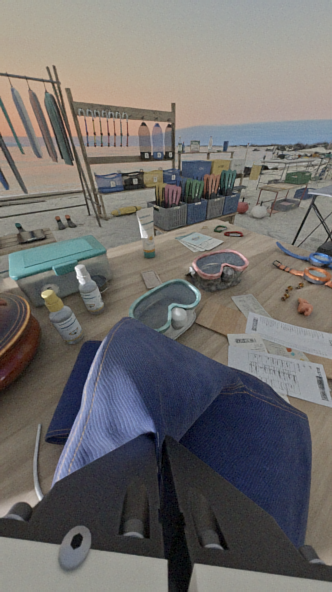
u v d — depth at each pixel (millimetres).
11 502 184
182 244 665
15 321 262
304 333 337
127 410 94
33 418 241
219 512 53
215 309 395
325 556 160
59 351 319
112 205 3930
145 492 55
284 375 284
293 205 3590
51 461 208
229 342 330
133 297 433
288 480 140
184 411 115
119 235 2610
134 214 3410
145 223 517
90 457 92
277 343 325
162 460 86
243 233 748
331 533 169
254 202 4112
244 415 168
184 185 2141
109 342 129
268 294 441
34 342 286
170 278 495
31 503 184
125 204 3995
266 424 163
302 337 330
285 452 152
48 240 1394
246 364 298
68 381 254
